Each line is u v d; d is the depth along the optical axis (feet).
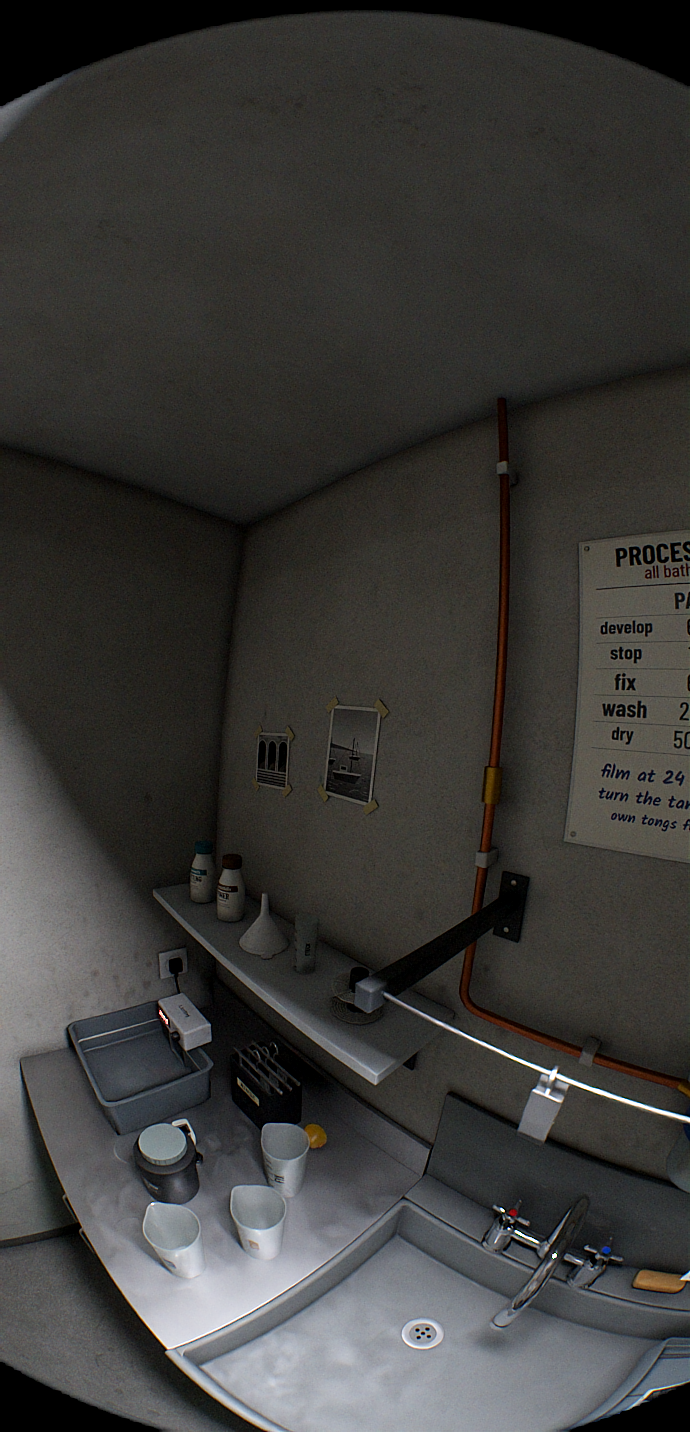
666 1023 1.254
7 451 2.014
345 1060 1.561
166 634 3.168
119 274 0.975
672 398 1.287
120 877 2.971
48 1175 2.073
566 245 0.825
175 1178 1.445
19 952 2.331
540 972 1.659
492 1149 1.610
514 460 1.851
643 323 1.073
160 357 1.527
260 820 3.159
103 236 0.758
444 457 2.147
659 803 1.394
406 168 0.616
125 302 1.137
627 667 1.501
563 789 1.673
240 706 3.437
